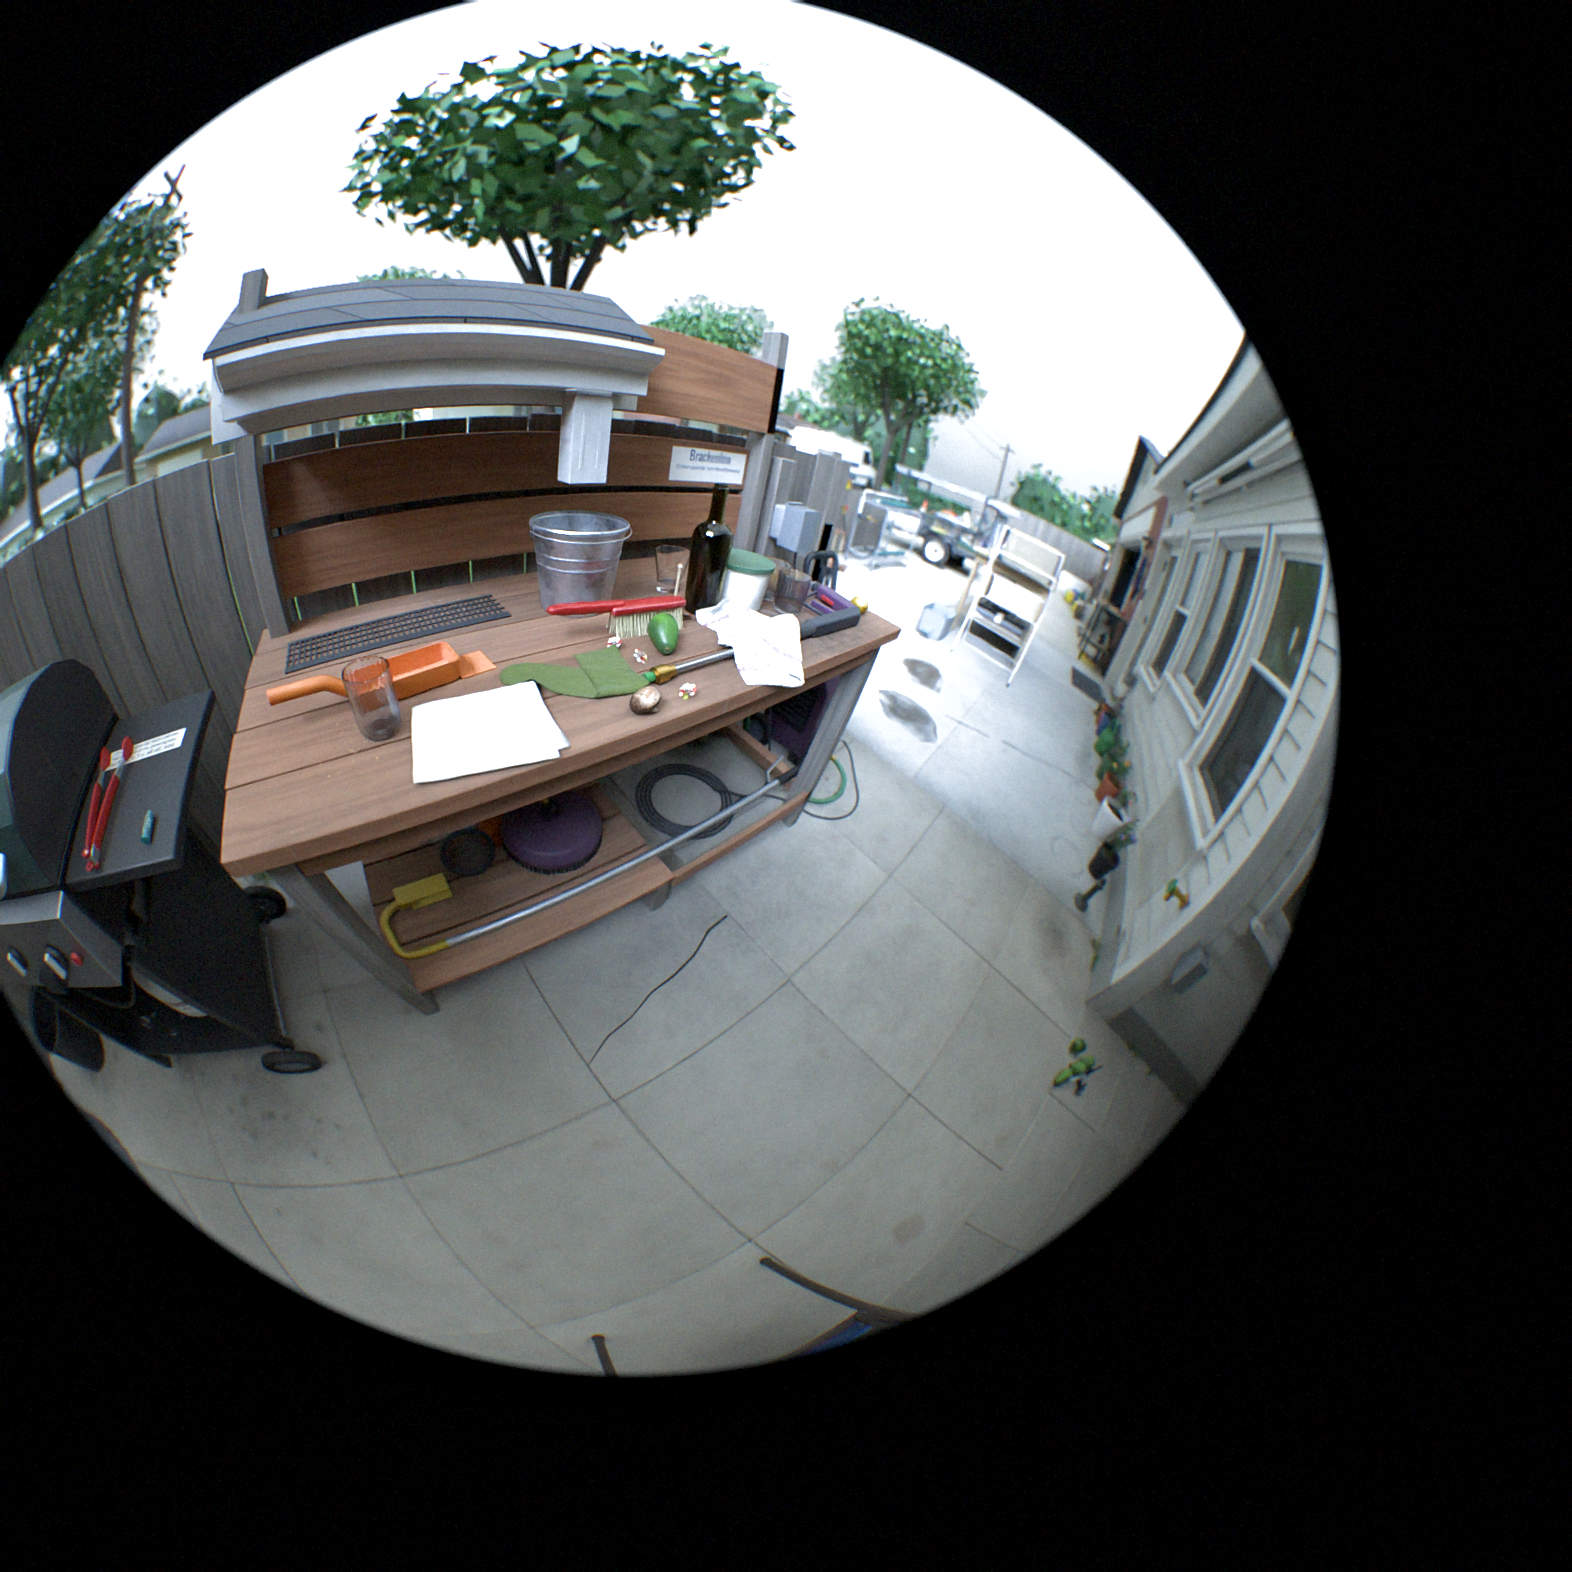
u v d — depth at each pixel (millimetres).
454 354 485
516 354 533
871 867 1343
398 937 827
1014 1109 436
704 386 953
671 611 848
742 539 1361
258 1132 315
